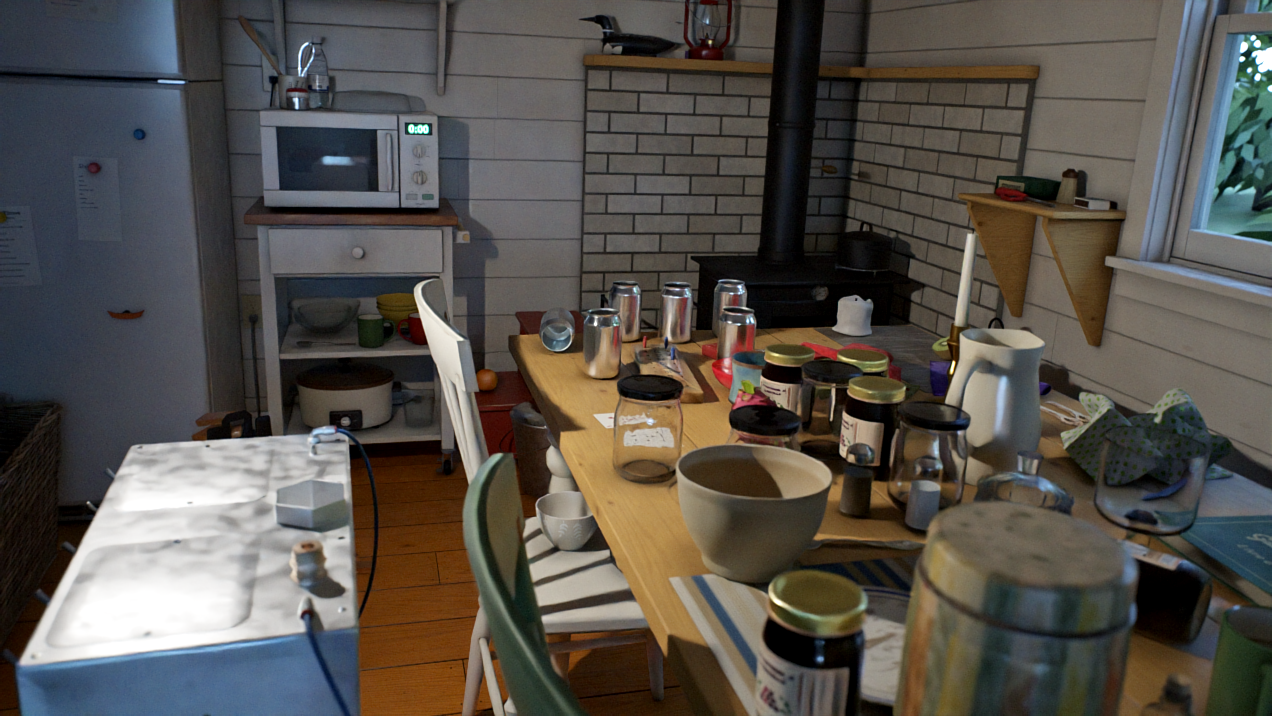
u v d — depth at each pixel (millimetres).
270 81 3146
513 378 3429
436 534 2765
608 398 1571
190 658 726
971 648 553
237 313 3265
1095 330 2472
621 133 3487
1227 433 2127
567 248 3567
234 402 3138
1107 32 2438
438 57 3211
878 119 3499
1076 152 2555
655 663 2010
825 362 1373
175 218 2521
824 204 3749
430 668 2137
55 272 2483
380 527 2796
